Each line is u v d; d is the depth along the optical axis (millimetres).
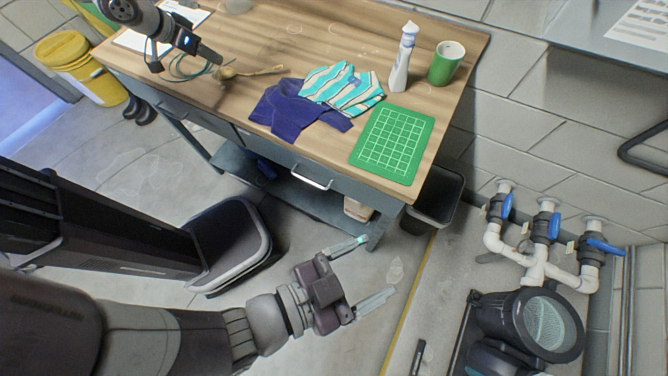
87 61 1638
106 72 1770
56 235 560
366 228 1285
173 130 1817
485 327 1043
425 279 1246
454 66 674
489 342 994
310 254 1425
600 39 477
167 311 193
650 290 995
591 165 896
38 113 1904
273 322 285
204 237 1224
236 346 263
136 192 1610
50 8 1629
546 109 809
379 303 343
